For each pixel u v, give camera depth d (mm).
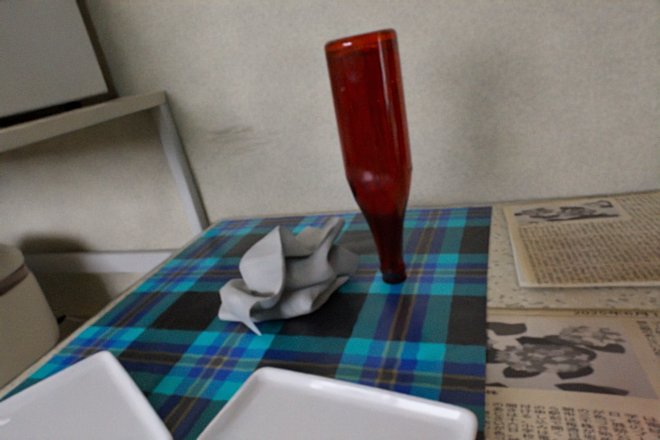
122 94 730
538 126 555
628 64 499
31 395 382
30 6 573
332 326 408
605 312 358
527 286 409
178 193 782
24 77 560
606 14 487
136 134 756
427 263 482
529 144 567
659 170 533
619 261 410
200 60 661
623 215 489
